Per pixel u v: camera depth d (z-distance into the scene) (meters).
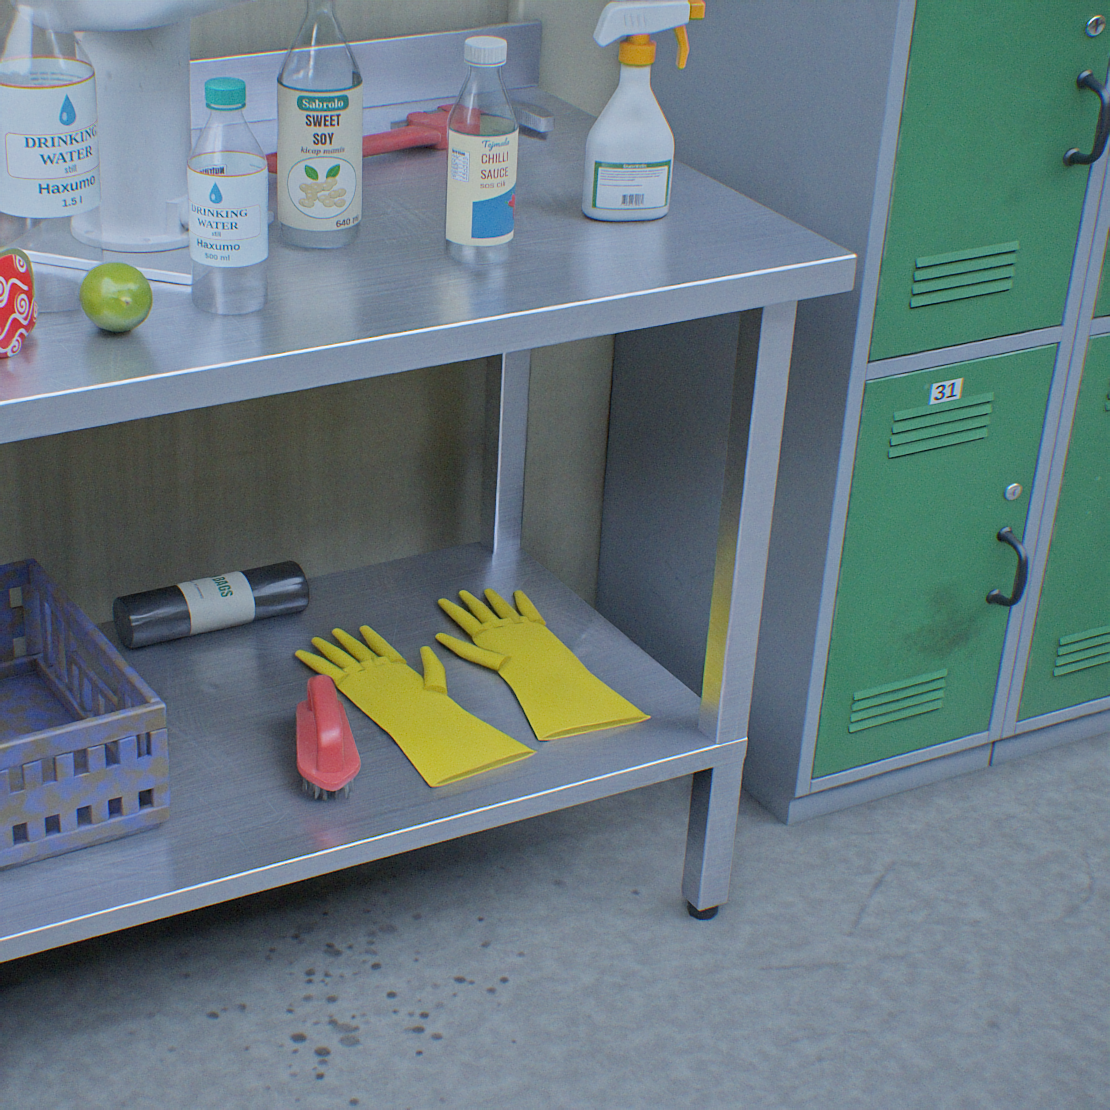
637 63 2.151
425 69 2.537
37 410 1.842
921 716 2.756
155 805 2.268
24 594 2.481
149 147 2.058
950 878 2.668
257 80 2.450
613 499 2.946
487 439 2.770
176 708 2.493
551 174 2.344
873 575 2.601
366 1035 2.400
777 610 2.665
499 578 2.769
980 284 2.462
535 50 2.590
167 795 2.270
